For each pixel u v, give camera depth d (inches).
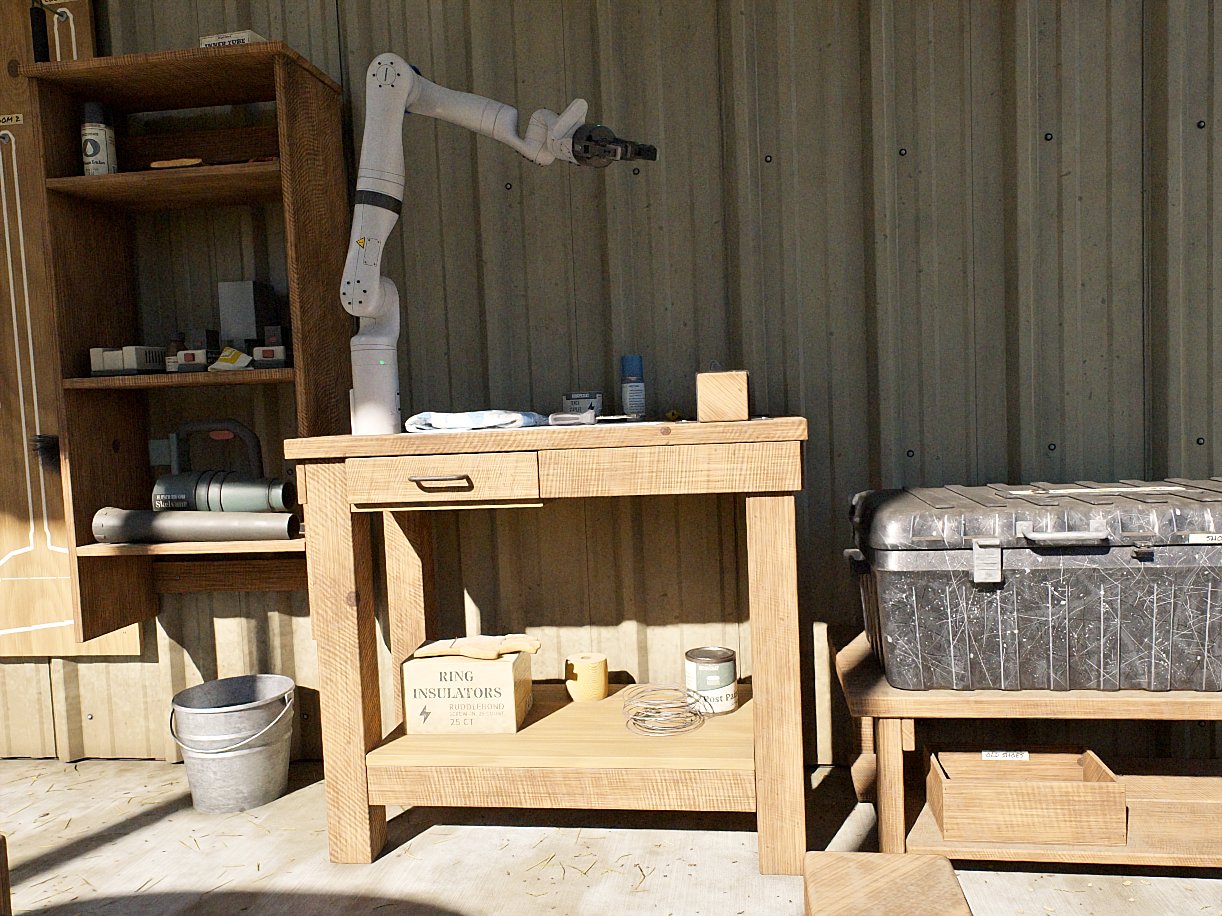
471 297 90.15
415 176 90.12
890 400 84.21
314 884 70.87
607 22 85.39
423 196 90.15
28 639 96.87
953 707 63.95
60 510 95.38
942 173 83.48
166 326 94.73
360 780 73.15
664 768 69.72
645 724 74.14
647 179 86.99
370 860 73.53
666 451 67.34
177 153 91.01
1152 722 84.17
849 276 85.17
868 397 85.53
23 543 96.21
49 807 87.64
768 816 68.87
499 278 88.83
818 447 86.62
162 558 95.24
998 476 84.55
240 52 78.07
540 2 87.38
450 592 92.47
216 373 80.94
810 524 87.20
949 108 83.04
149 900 69.73
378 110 71.96
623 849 74.14
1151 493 67.27
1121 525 61.93
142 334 93.79
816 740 88.45
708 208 86.42
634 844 74.90
